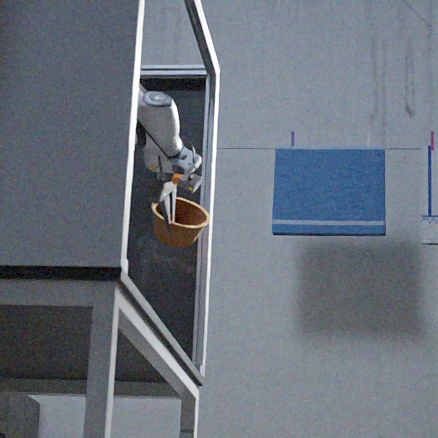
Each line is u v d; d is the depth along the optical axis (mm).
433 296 4476
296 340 4489
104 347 2170
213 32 4892
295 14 4873
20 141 2289
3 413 4026
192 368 3058
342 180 4289
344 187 4280
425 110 4690
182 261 3366
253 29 4875
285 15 4877
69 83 2311
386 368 4420
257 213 4649
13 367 3123
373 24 4821
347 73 4773
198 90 3509
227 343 4517
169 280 3354
